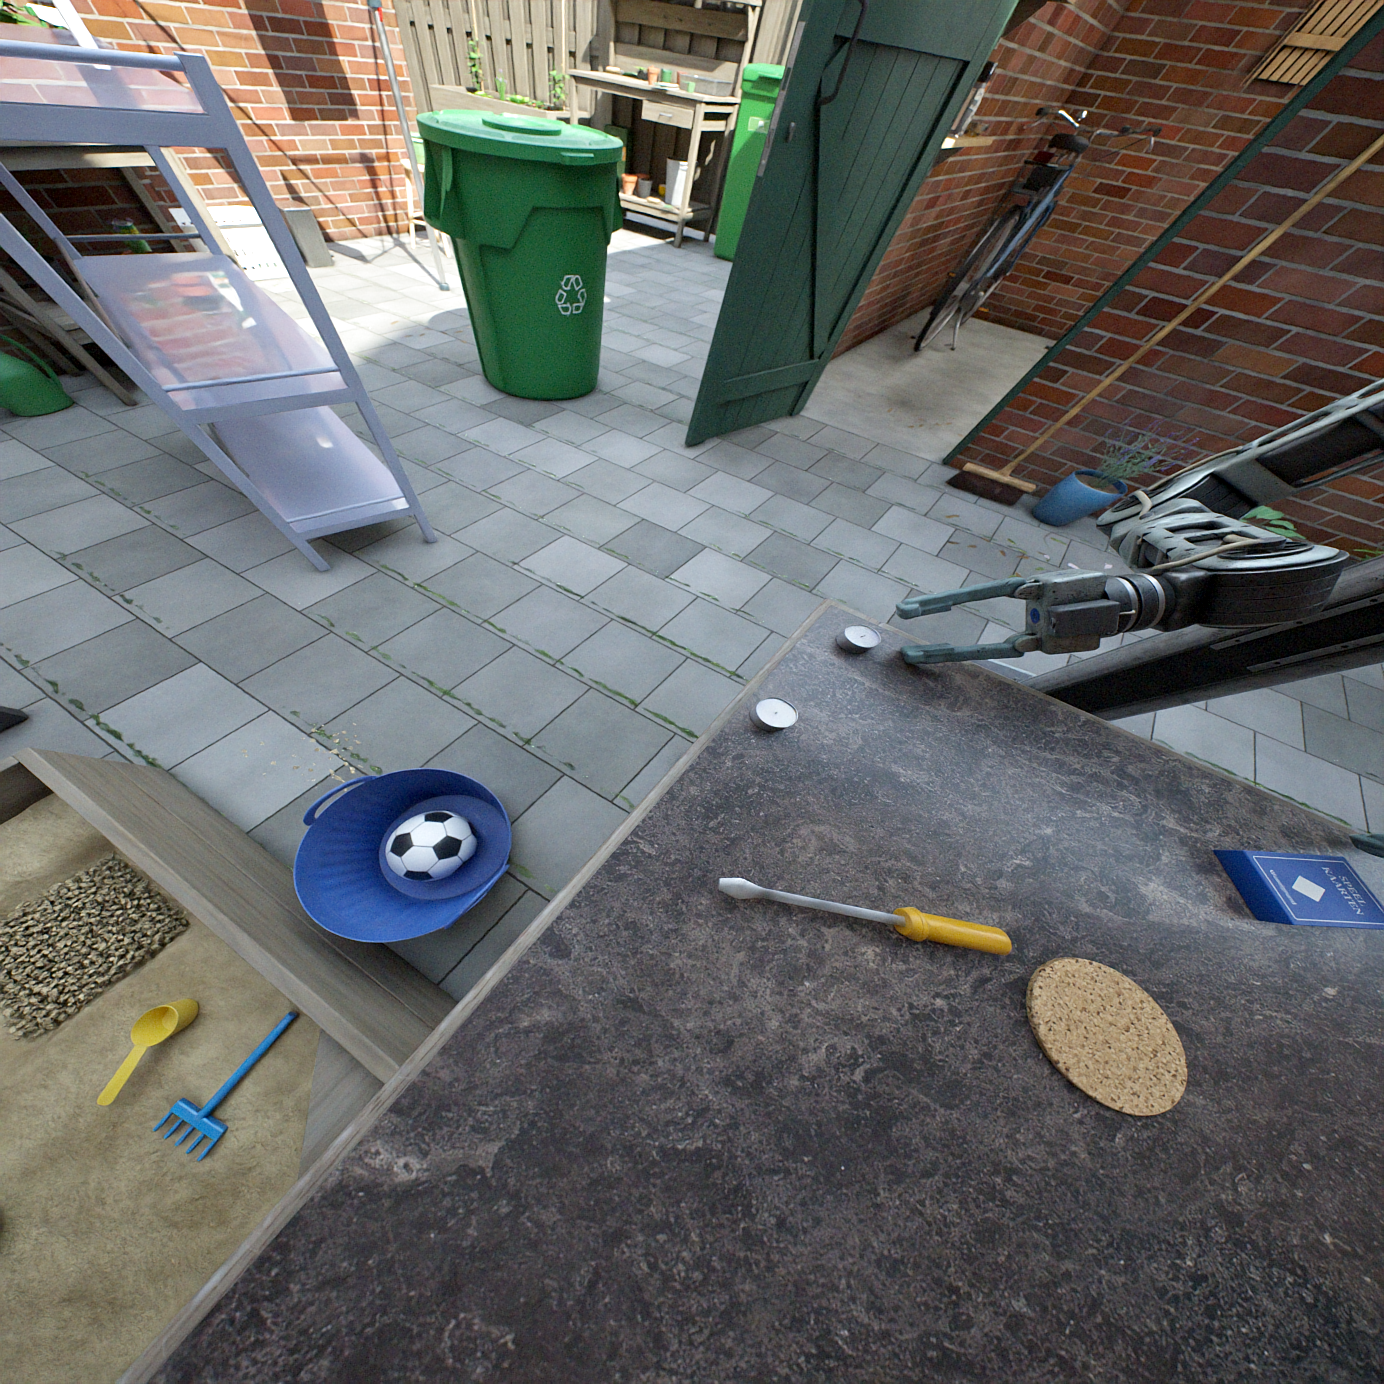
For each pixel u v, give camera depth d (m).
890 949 0.291
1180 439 1.606
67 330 1.498
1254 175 1.148
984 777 0.369
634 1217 0.215
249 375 0.940
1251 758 1.278
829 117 1.104
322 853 0.760
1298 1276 0.225
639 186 3.588
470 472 1.696
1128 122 2.469
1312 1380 0.206
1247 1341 0.211
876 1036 0.264
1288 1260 0.228
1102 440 1.719
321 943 0.711
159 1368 0.180
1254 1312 0.216
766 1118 0.239
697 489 1.774
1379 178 1.073
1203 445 1.589
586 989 0.263
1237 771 1.248
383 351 2.186
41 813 0.783
